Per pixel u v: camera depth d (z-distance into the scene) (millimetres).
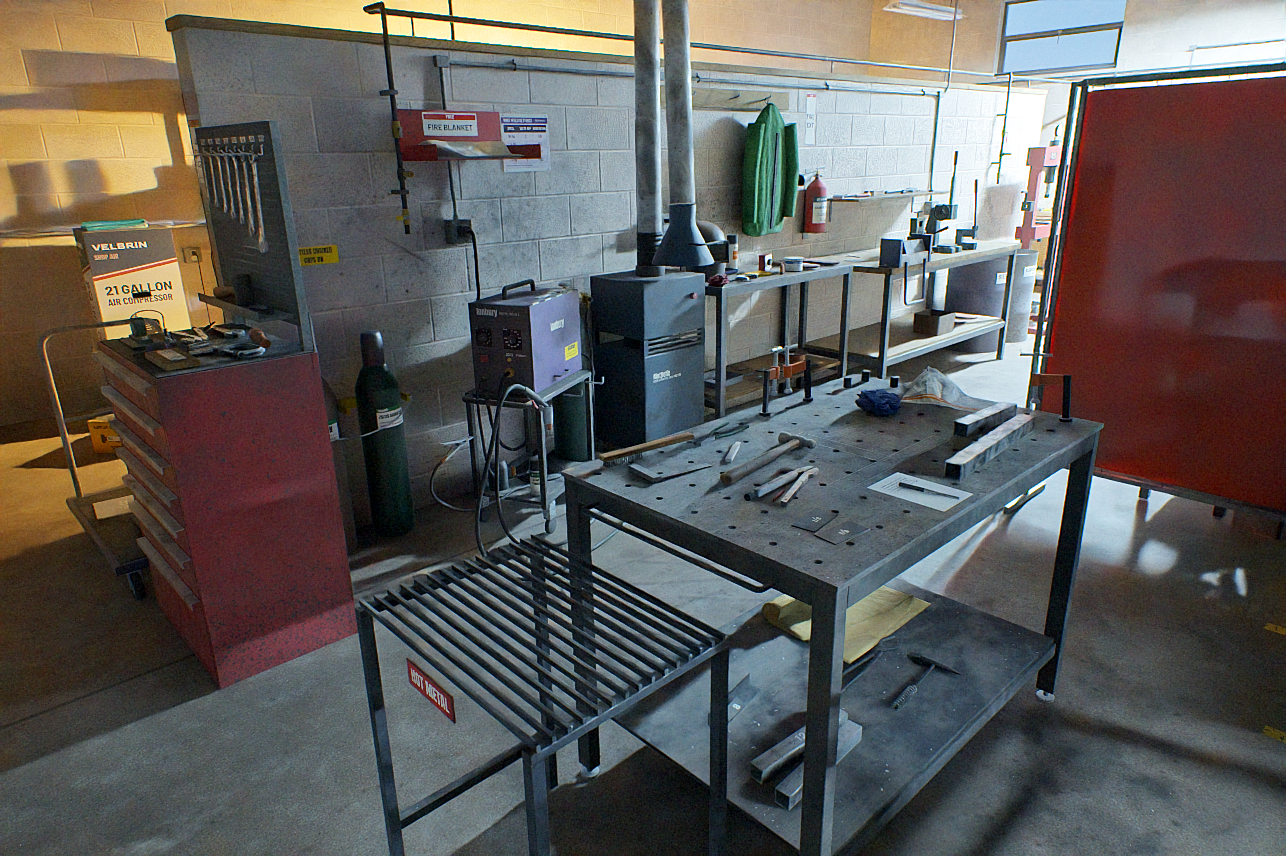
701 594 3037
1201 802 2049
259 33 2952
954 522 1656
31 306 5143
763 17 9025
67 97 5042
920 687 2153
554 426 3980
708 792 2099
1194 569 3159
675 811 2040
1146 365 3302
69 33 4985
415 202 3494
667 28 3617
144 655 2736
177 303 5108
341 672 2620
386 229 3429
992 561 3243
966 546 3368
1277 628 2770
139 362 2418
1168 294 3190
